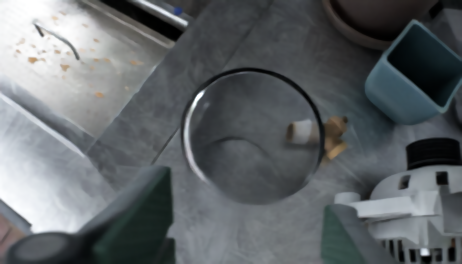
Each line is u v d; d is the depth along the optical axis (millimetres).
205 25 432
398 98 357
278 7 456
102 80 541
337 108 411
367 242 111
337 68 432
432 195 253
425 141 311
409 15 382
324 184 375
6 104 397
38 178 371
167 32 723
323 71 427
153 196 119
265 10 456
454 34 428
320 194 371
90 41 565
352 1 403
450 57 358
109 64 553
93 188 346
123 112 379
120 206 101
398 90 349
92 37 568
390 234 274
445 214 242
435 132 416
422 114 345
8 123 389
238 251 341
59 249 74
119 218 94
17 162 374
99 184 349
